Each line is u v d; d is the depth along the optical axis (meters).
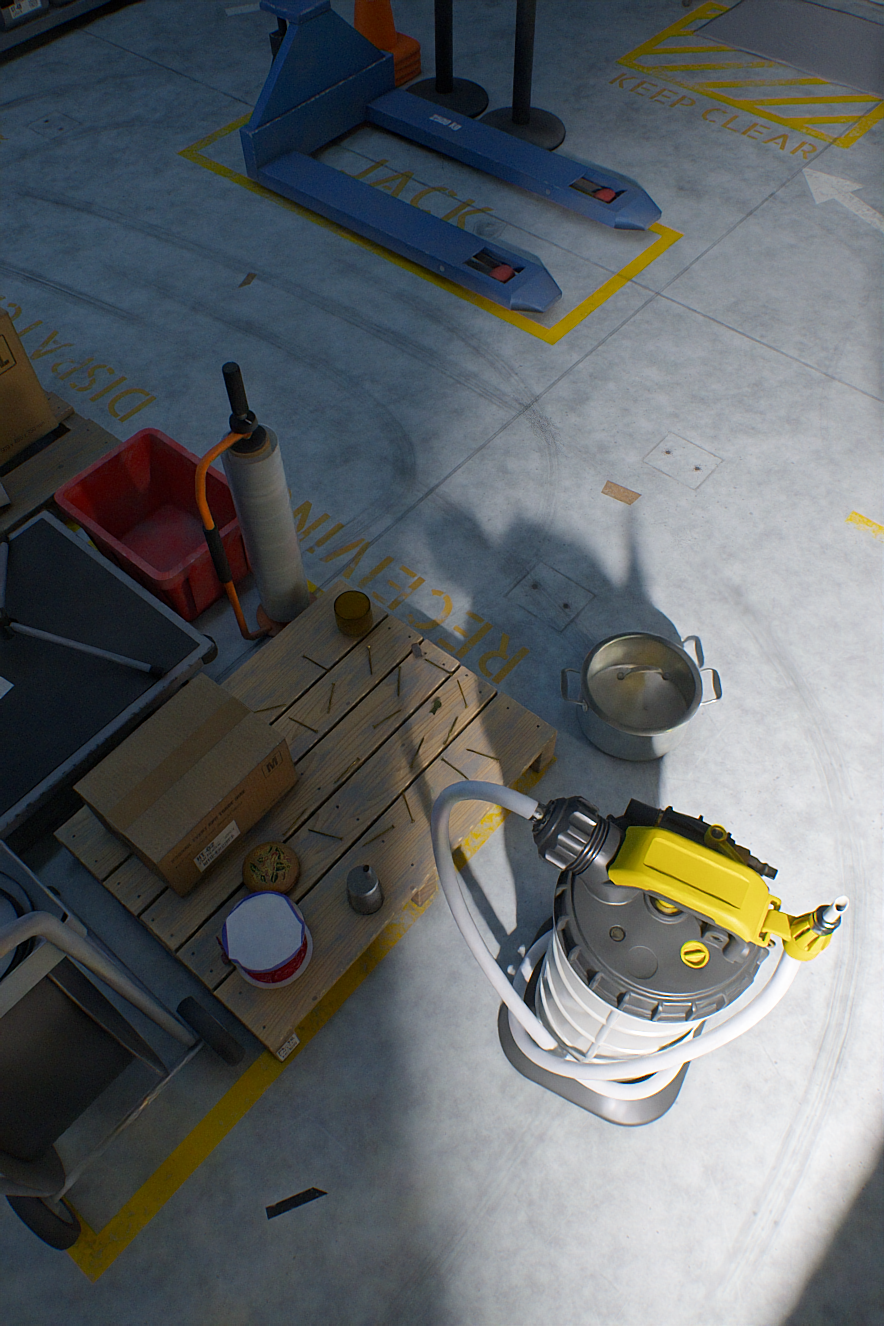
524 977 1.678
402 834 1.801
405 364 2.695
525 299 2.722
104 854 1.790
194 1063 1.700
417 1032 1.723
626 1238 1.539
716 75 3.559
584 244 2.986
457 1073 1.684
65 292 2.912
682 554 2.306
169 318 2.830
